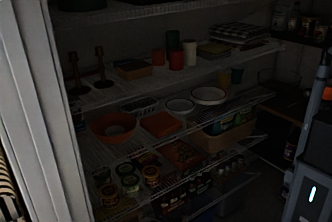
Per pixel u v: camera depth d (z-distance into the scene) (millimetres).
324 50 1256
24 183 635
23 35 512
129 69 1250
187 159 1706
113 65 1397
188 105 1674
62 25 1289
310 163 1350
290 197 1493
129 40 1520
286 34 1972
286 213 1552
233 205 2282
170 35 1406
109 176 1574
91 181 1750
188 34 1742
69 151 665
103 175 1554
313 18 1814
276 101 2109
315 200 1377
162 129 1417
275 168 2775
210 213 2045
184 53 1379
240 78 1942
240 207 2359
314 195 1372
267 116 2343
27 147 600
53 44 554
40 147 606
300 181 1410
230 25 1710
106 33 1428
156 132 1395
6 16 476
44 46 541
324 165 1297
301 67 2249
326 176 1289
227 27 1656
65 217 722
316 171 1320
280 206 2357
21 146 592
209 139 1763
